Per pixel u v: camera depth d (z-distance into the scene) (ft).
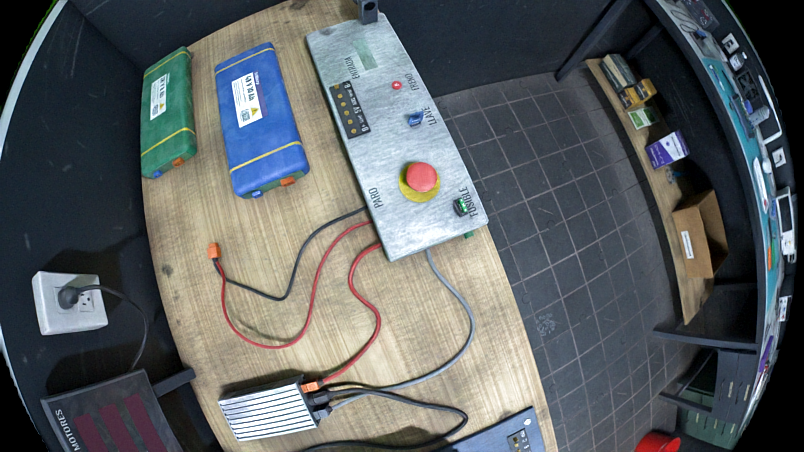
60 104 0.757
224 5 1.569
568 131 4.370
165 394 1.134
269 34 1.670
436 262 1.466
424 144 1.365
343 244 1.471
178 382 1.171
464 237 1.394
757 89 1.110
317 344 1.395
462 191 1.334
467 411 1.352
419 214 1.315
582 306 3.945
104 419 0.574
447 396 1.365
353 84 1.409
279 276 1.441
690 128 3.404
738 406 1.243
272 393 1.233
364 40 1.455
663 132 3.878
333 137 1.554
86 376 0.665
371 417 1.342
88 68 0.977
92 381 0.688
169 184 1.503
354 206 1.500
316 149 1.542
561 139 4.341
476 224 1.314
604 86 3.947
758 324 1.327
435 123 1.382
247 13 1.756
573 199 4.191
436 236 1.302
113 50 1.239
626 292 3.981
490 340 1.411
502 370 1.387
